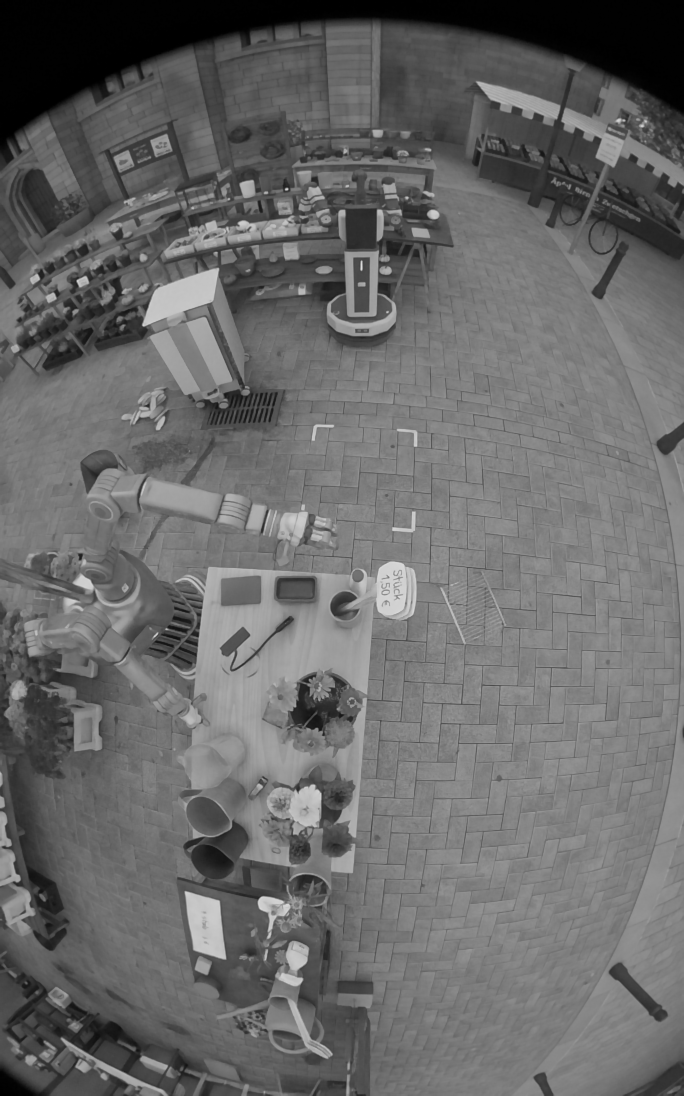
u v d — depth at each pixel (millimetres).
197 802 1024
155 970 1559
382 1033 1480
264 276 2173
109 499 634
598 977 1503
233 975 955
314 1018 854
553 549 2072
